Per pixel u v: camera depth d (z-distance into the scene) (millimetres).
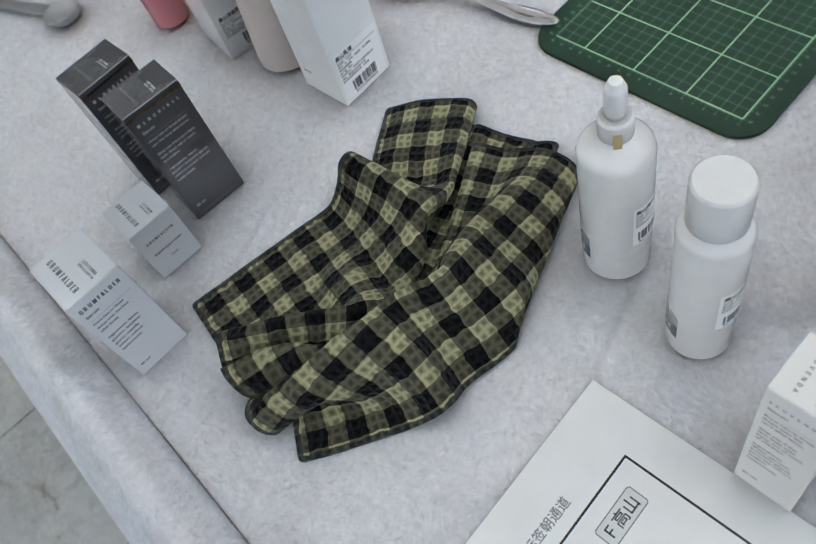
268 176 683
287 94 732
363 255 602
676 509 466
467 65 703
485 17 731
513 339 540
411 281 578
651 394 508
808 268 531
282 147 698
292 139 700
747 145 594
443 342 535
